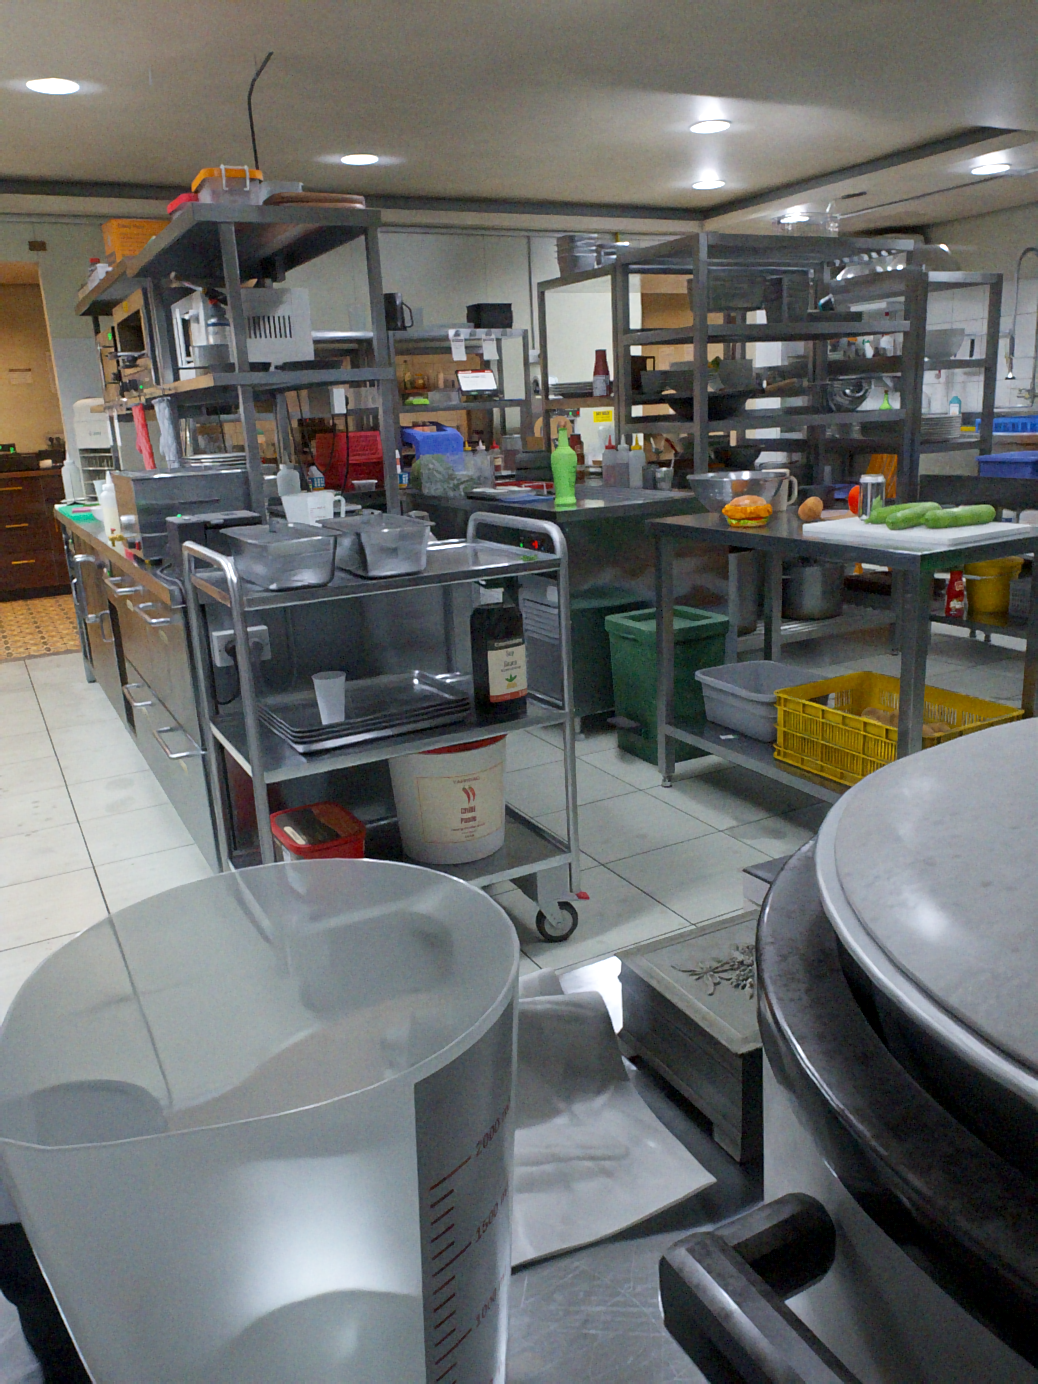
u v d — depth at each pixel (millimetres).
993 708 2658
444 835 2303
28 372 7845
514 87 4083
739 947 574
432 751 2231
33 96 3884
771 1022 274
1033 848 259
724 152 5365
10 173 5023
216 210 2511
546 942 2413
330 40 3032
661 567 3133
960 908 248
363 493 5572
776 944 306
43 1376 401
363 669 2569
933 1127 227
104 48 3002
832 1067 249
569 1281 431
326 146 4829
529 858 2339
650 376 4638
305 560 1984
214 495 2706
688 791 3290
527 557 2161
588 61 3340
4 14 2719
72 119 4199
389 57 3204
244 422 2650
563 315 6746
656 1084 552
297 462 8348
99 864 2973
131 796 3505
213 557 1935
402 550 2072
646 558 3757
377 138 4735
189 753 2579
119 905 2712
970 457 6379
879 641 5096
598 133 4852
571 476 3666
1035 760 307
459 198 6185
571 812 2303
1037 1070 205
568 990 645
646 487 4196
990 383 4746
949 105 4098
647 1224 459
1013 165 5312
